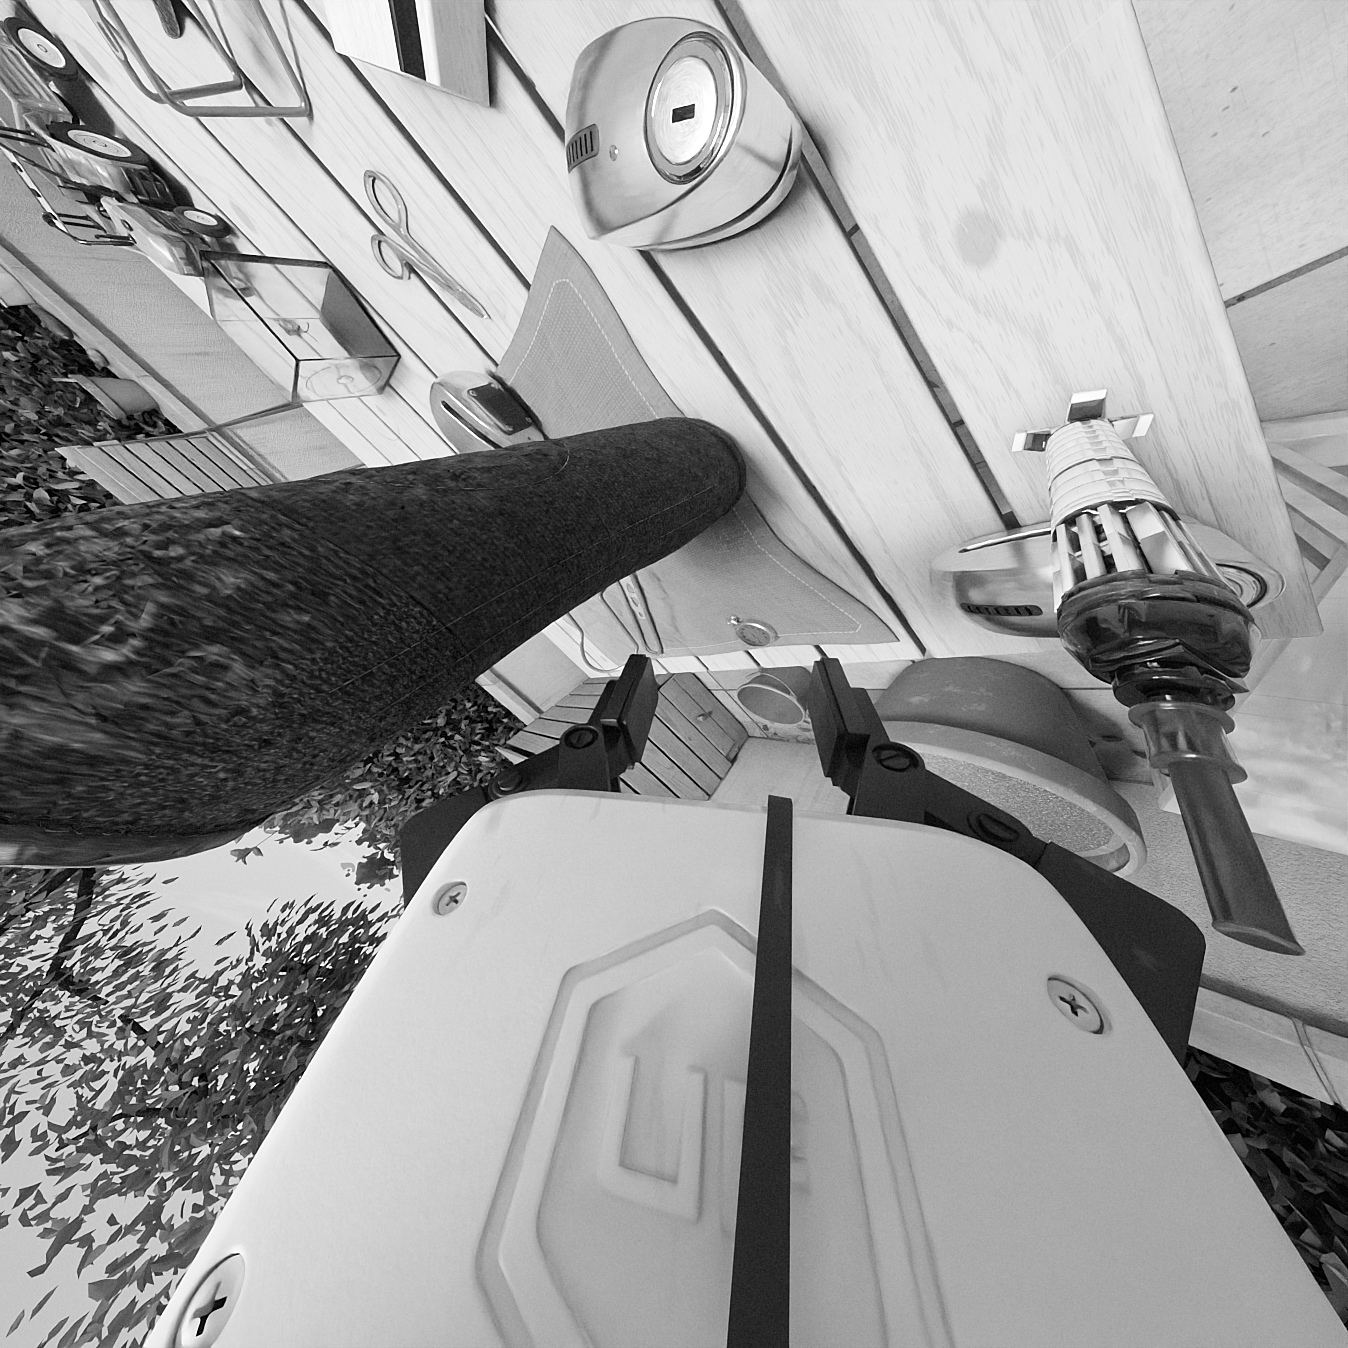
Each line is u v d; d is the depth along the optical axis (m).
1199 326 0.116
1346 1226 0.617
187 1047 1.966
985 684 0.854
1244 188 0.417
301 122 0.223
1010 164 0.114
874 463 0.188
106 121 0.311
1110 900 0.067
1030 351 0.137
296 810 1.692
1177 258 0.110
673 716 1.648
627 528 0.152
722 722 1.802
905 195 0.128
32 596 0.062
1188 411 0.128
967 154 0.117
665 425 0.198
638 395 0.228
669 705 1.651
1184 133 0.413
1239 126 0.397
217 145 0.268
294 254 0.302
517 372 0.262
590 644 0.521
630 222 0.129
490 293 0.234
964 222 0.125
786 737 1.749
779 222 0.148
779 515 0.235
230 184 0.286
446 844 0.088
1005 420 0.153
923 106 0.115
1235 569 0.107
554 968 0.051
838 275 0.149
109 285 1.474
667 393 0.219
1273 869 0.742
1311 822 0.346
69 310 1.375
